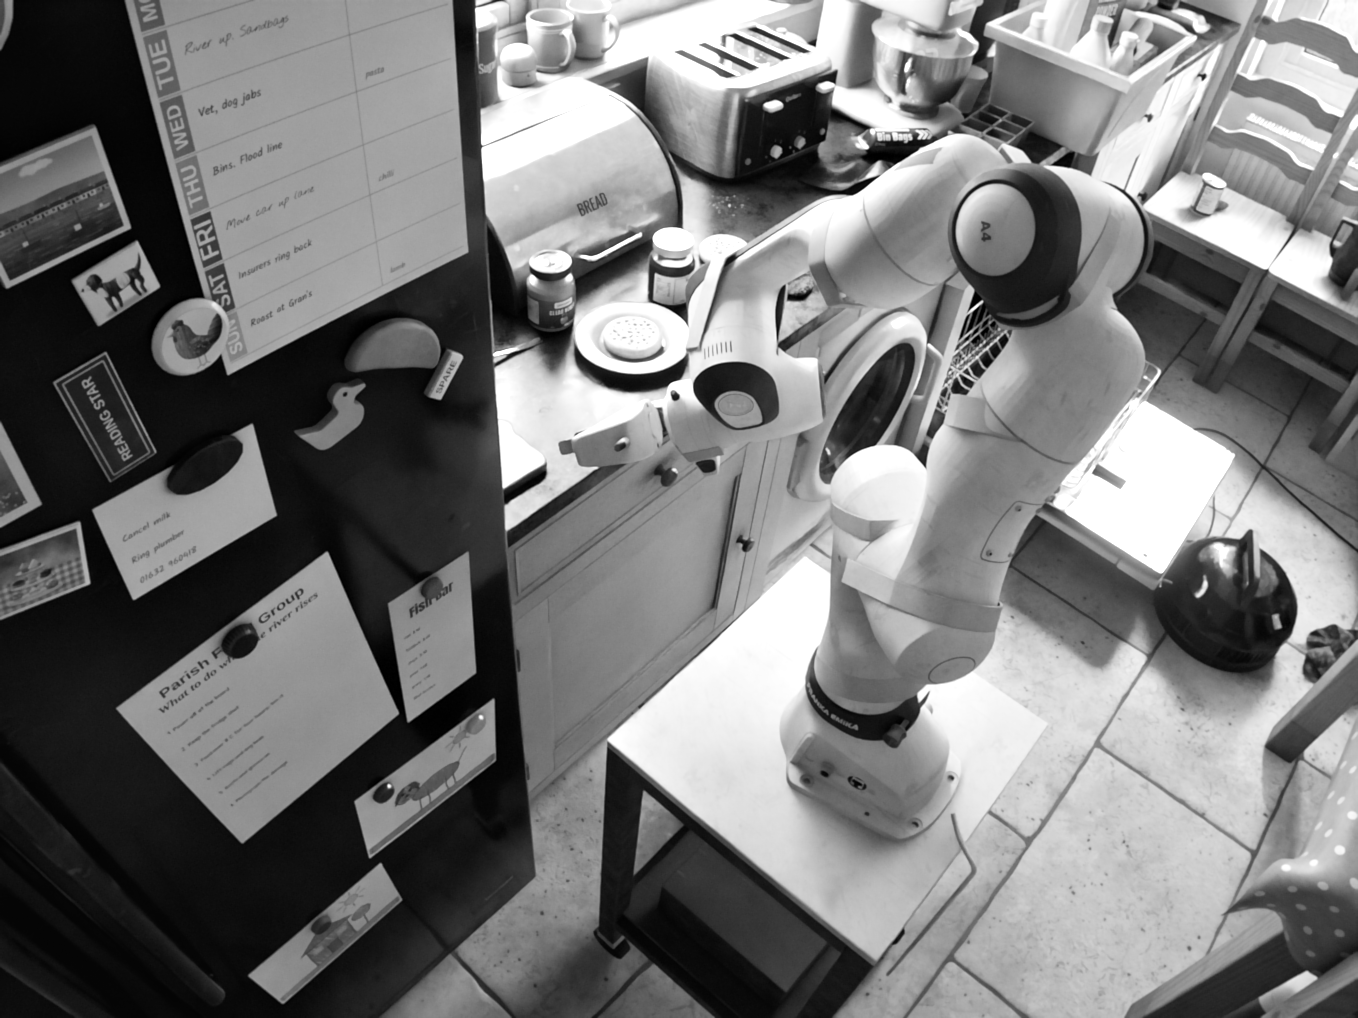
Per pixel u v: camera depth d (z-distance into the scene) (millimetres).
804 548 2376
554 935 1724
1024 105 2041
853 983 1051
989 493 802
